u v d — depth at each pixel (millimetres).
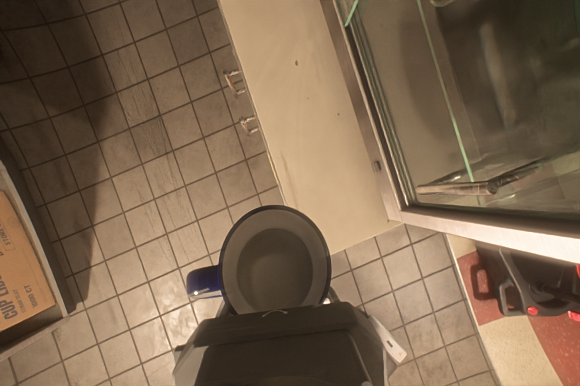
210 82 1497
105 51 1483
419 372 1562
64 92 1486
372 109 514
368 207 605
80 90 1487
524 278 1420
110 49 1483
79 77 1485
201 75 1495
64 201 1502
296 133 597
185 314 1530
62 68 1483
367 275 1541
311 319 181
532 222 270
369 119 516
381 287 1545
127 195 1506
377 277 1543
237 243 260
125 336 1528
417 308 1551
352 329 174
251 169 1514
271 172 1516
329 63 594
